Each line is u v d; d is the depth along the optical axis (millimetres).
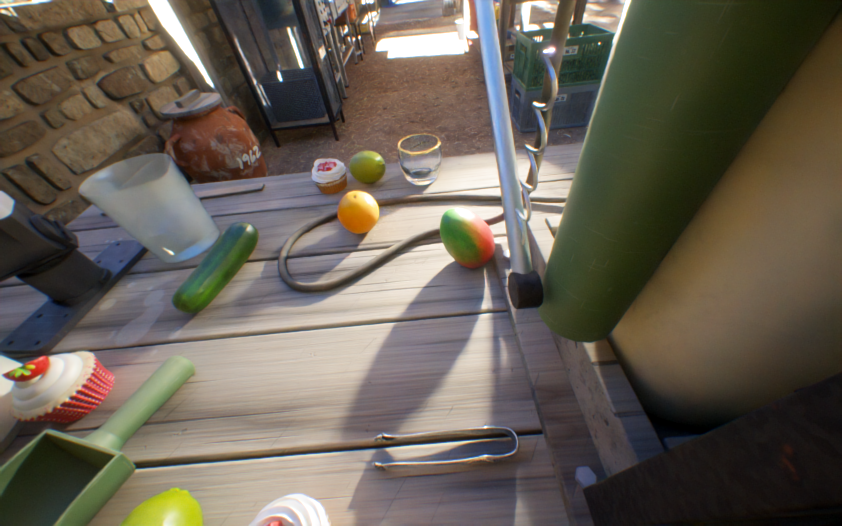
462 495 247
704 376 195
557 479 245
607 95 129
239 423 301
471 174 587
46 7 1106
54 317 407
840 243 117
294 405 308
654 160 123
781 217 128
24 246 351
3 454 300
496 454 264
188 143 1409
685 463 125
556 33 229
